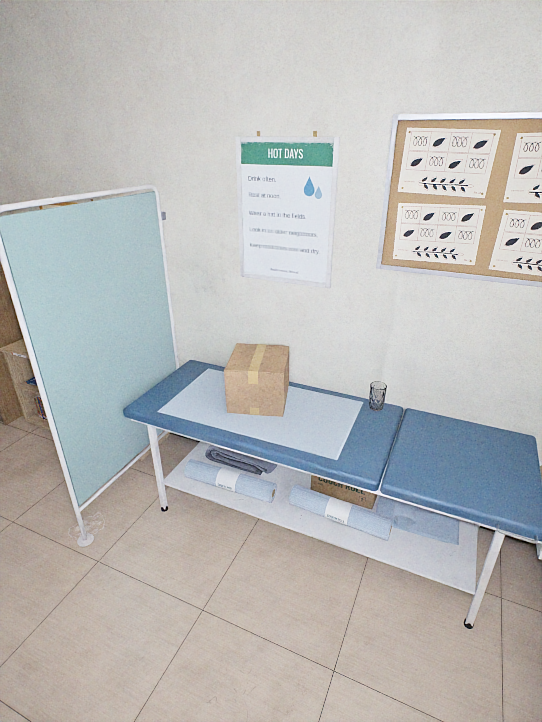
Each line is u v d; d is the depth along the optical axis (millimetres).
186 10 1820
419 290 1920
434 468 1749
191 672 1686
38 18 2109
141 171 2238
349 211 1898
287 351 2151
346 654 1746
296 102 1798
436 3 1485
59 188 2508
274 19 1702
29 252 1638
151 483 2600
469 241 1744
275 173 1951
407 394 2161
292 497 2112
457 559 1890
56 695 1616
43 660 1724
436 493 1627
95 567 2095
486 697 1614
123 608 1914
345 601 1945
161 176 2203
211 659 1728
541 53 1431
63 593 1976
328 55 1680
